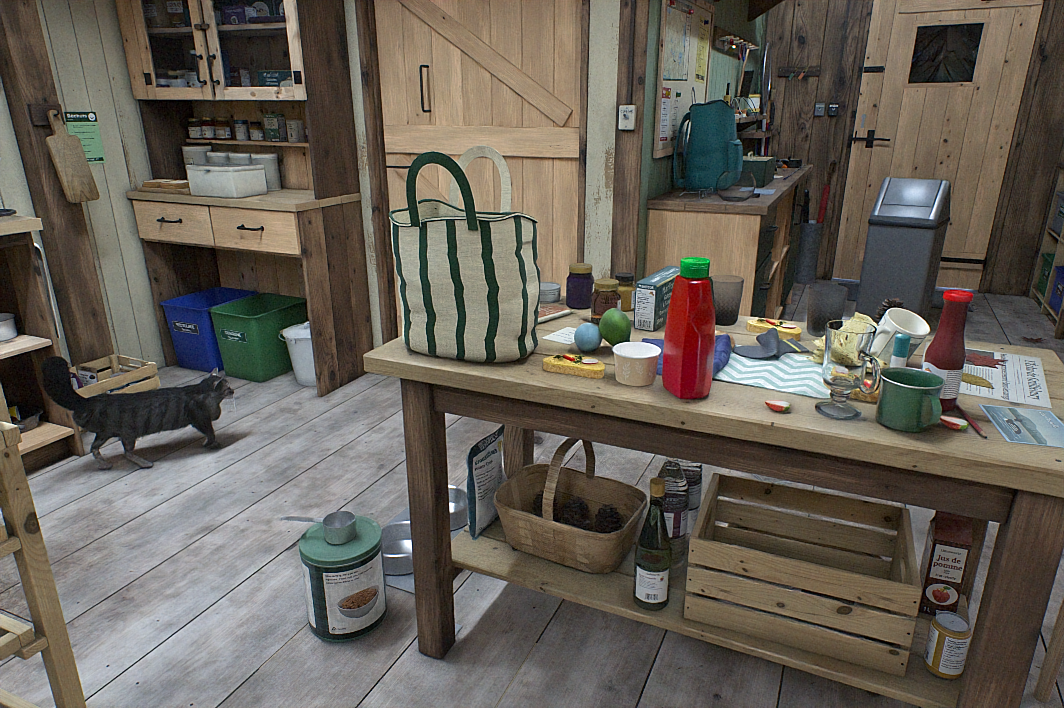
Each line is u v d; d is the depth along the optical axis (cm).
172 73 324.8
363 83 312.7
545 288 185.8
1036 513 106.8
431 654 172.6
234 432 291.7
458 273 135.2
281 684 165.6
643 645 176.7
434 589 165.4
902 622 133.7
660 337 157.6
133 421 254.2
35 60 283.8
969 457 104.7
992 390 128.0
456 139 309.4
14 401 277.7
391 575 201.8
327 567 170.7
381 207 333.2
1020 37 450.8
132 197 332.6
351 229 328.9
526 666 170.2
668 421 122.9
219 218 315.2
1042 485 101.7
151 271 348.2
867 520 160.1
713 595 147.7
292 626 183.6
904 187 410.8
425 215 150.1
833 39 492.0
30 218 241.8
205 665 171.3
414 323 144.2
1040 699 161.3
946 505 113.6
